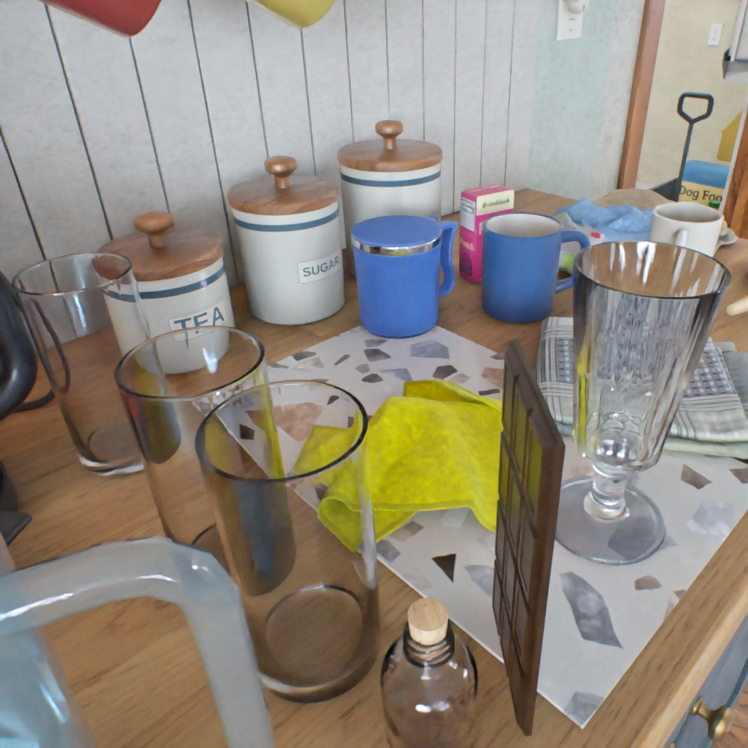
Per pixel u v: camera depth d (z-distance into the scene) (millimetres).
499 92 945
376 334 621
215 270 554
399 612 350
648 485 433
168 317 536
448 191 942
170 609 353
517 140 1017
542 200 1025
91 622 346
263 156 702
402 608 352
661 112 3905
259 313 650
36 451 475
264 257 610
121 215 615
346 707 304
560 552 383
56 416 514
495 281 633
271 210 581
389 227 598
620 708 303
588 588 359
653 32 1185
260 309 646
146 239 567
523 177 1065
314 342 618
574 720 296
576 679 312
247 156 688
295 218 591
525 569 250
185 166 643
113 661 326
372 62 761
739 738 1160
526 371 242
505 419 273
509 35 916
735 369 539
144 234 580
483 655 327
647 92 1249
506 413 270
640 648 327
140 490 437
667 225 655
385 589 364
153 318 534
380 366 572
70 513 418
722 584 365
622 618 342
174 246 550
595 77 1129
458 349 598
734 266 779
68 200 576
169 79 601
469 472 418
